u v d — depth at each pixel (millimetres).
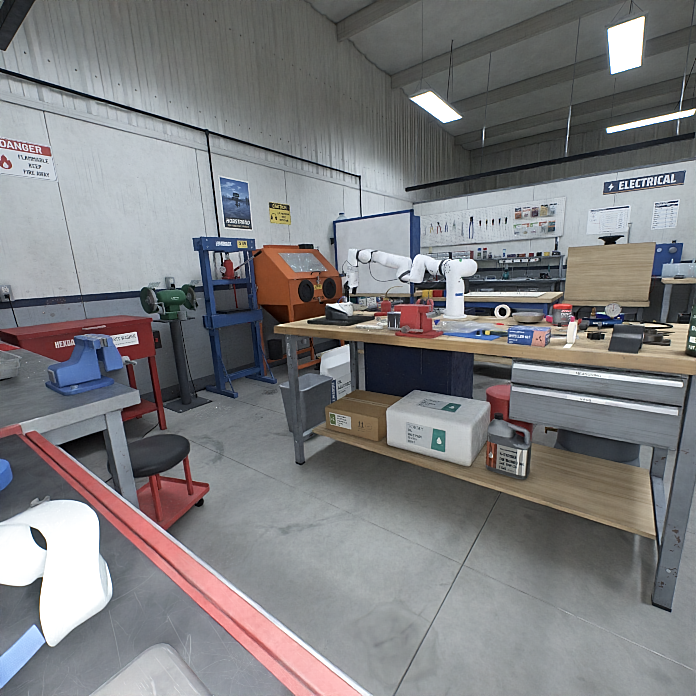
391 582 1409
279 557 1559
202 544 1656
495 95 6595
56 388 1022
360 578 1434
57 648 296
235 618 316
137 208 3206
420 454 1963
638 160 7515
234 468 2290
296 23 4446
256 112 4102
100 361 1114
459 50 5474
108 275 3076
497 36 5148
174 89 3364
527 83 6271
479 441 1913
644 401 1157
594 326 1619
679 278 2805
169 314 3180
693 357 1075
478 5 4569
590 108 6974
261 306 4424
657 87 6374
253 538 1678
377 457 2341
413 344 1582
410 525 1714
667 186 4984
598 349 1221
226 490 2061
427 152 7531
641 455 2218
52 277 2775
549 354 1266
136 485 2153
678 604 1266
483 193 6406
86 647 296
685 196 4901
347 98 5346
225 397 3621
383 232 4128
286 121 4470
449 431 1827
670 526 1189
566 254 5852
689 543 1530
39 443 677
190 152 3537
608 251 2958
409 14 4747
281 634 299
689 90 6458
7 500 503
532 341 1314
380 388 2683
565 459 1846
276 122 4341
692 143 6994
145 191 3245
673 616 1225
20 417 849
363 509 1843
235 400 3521
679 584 1343
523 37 4971
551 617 1242
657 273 5081
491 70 5898
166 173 3375
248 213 4140
